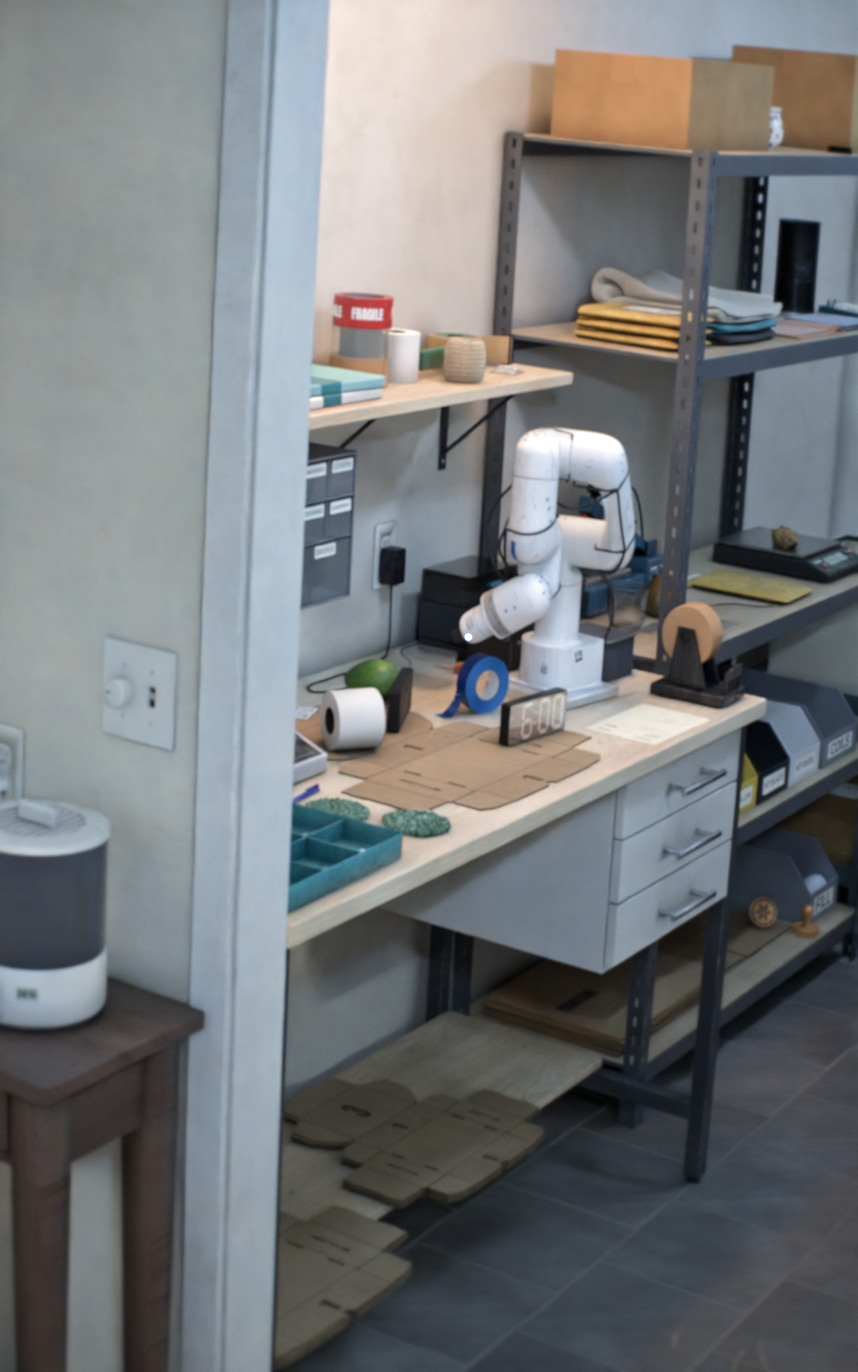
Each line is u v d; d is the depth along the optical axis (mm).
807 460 6173
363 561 4399
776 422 5959
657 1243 4286
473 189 4529
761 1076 5043
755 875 5637
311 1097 4329
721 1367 3872
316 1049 4521
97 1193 3088
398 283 4354
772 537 5439
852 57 5049
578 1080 4557
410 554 4539
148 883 2956
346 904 3186
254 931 2918
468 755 3860
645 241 5183
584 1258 4214
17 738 3037
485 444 4719
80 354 2894
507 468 4810
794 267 5377
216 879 2877
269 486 2800
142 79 2783
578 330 4642
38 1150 2718
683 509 4495
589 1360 3870
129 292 2838
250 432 2760
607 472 4020
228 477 2779
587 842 4000
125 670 2919
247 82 2685
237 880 2877
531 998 4947
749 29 5480
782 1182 4555
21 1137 2730
